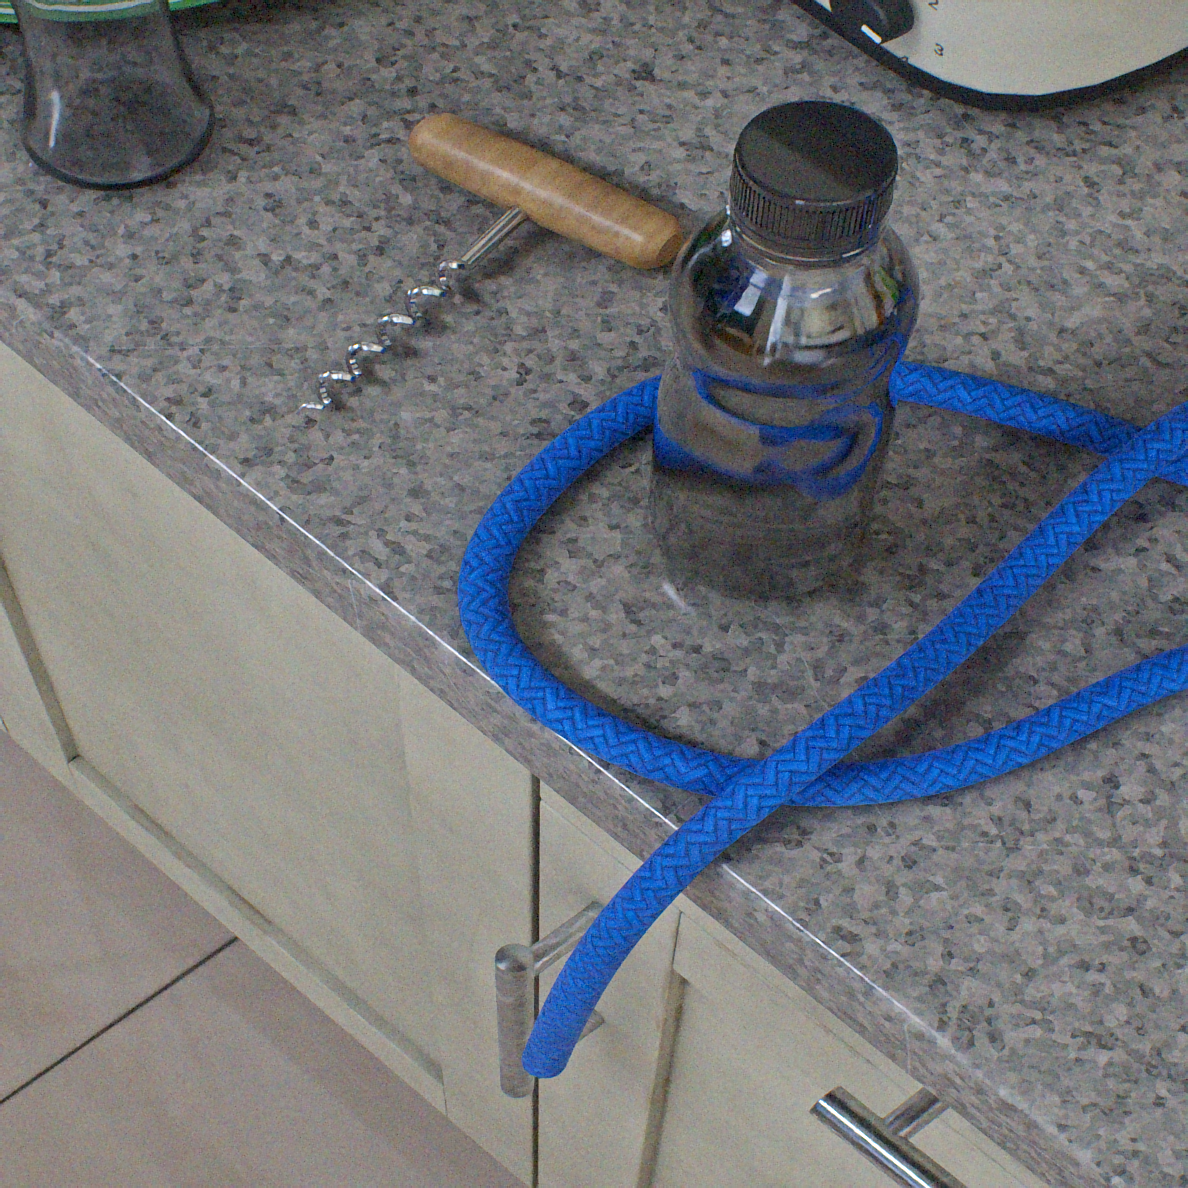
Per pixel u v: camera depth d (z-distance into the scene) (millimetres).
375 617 737
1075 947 677
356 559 729
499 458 746
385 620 732
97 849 1647
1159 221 790
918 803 696
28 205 787
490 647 704
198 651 1123
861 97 811
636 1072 1079
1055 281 779
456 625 720
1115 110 811
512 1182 1548
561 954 932
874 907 682
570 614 722
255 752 1181
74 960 1610
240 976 1608
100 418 788
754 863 687
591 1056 1114
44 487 1110
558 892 967
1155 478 746
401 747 1007
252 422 750
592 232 764
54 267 776
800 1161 1036
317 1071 1579
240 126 802
